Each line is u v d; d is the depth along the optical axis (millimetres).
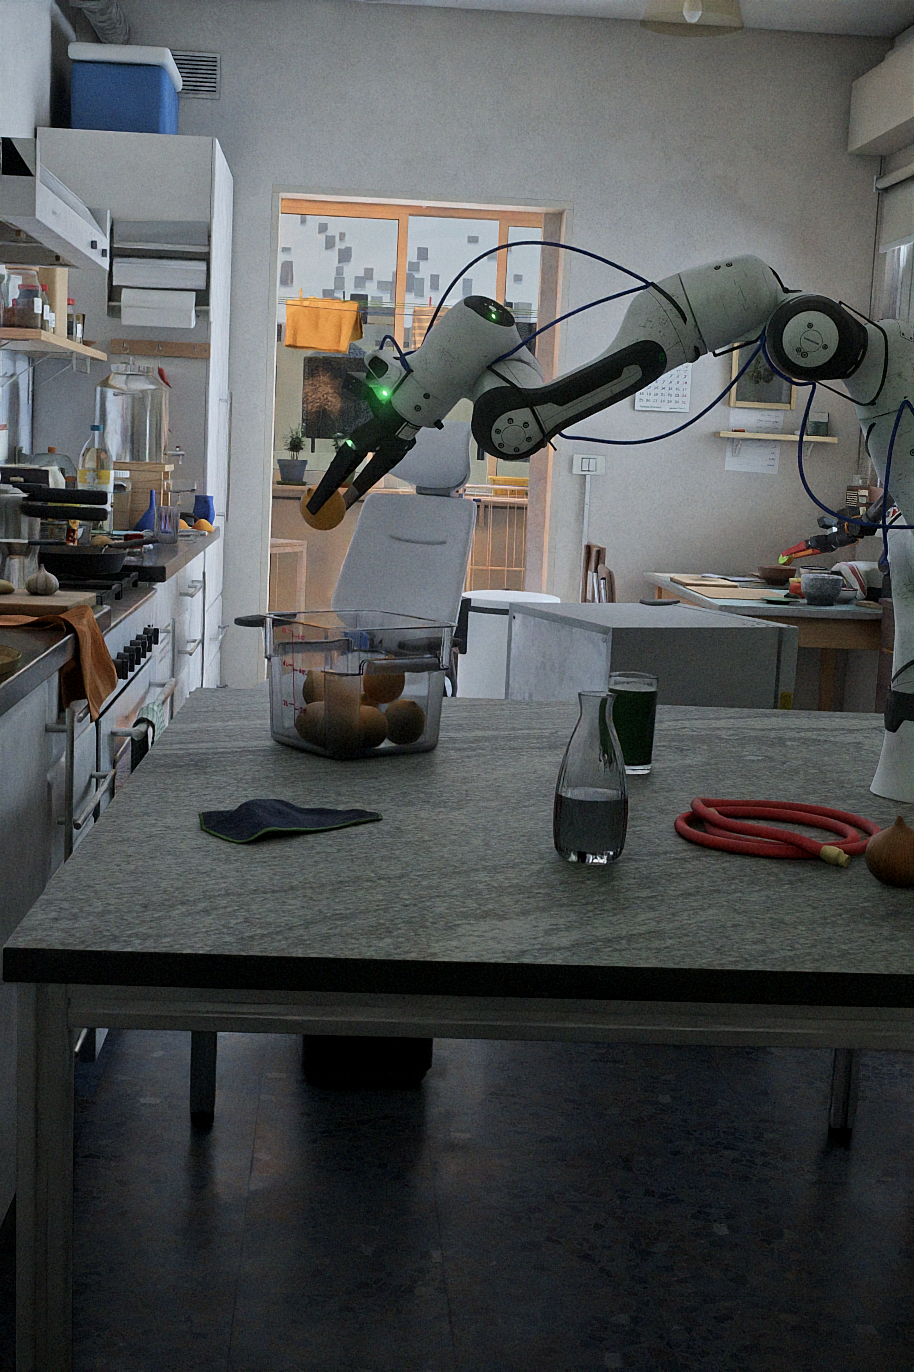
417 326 7751
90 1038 3029
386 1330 2283
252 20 6101
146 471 5133
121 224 5344
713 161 6293
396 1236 2558
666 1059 3363
